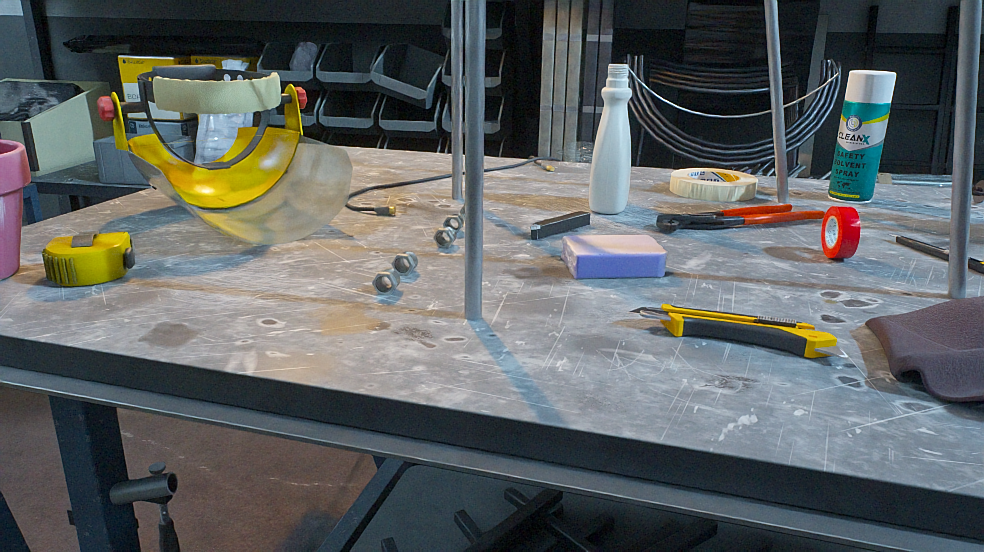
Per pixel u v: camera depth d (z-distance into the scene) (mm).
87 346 604
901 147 2982
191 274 769
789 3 2615
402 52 2805
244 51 2784
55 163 2857
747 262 834
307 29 3239
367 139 3073
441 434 529
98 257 728
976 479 450
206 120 2679
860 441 487
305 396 553
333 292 727
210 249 849
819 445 482
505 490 1347
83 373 611
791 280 780
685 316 639
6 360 632
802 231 957
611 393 543
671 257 847
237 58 2767
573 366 583
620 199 1004
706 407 526
